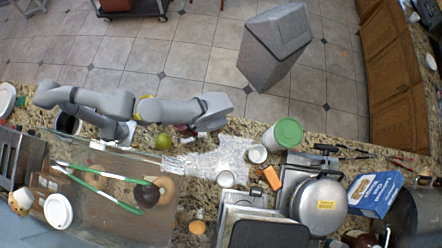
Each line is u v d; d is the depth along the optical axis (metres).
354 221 0.835
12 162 0.702
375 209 0.582
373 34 1.749
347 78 2.011
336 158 0.832
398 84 1.382
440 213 0.511
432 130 0.944
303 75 2.003
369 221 0.831
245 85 1.967
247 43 1.546
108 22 2.146
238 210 0.611
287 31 1.233
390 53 1.483
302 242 0.416
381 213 0.576
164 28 2.113
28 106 0.955
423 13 1.160
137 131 0.929
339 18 2.212
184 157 0.906
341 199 0.649
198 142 0.921
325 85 1.984
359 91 1.979
